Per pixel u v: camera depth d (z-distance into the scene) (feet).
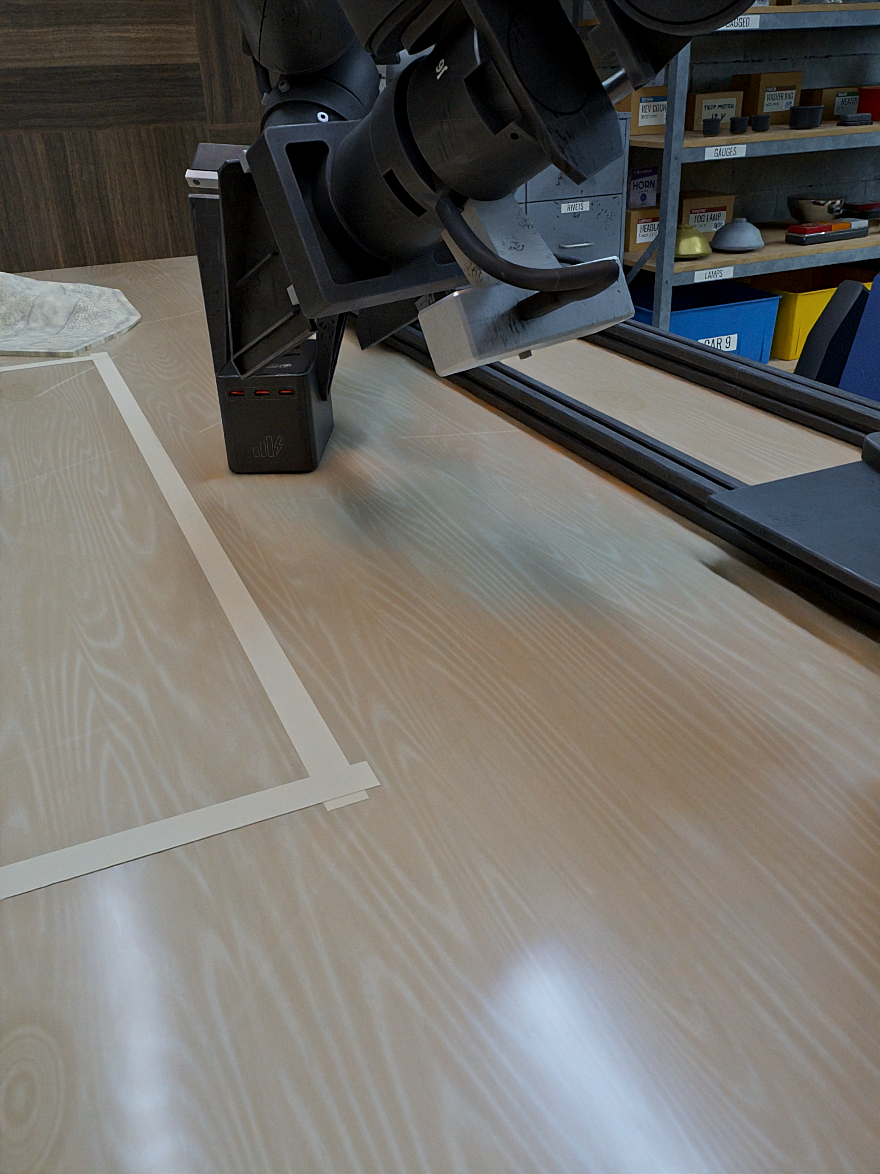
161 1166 0.642
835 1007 0.730
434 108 1.126
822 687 1.097
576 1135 0.650
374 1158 0.641
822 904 0.818
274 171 1.275
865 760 0.981
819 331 7.085
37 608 1.328
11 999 0.763
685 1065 0.692
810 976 0.755
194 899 0.847
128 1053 0.717
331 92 1.765
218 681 1.151
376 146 1.209
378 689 1.124
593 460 1.720
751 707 1.068
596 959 0.775
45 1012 0.751
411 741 1.035
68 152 3.593
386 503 1.608
